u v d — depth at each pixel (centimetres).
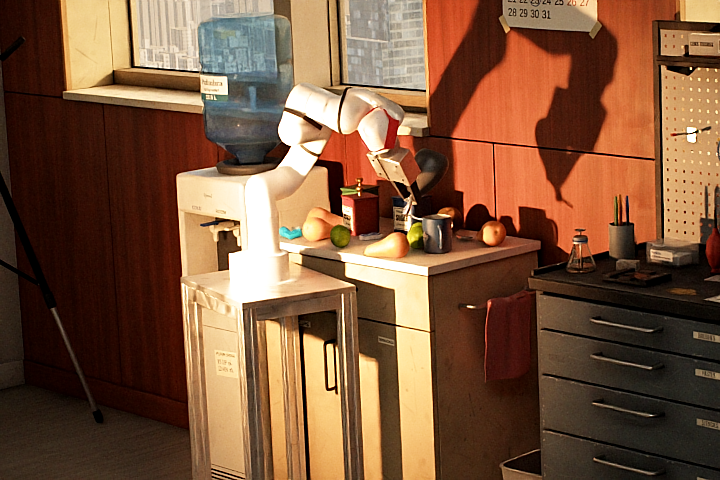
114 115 700.9
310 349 575.5
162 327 700.1
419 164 538.3
